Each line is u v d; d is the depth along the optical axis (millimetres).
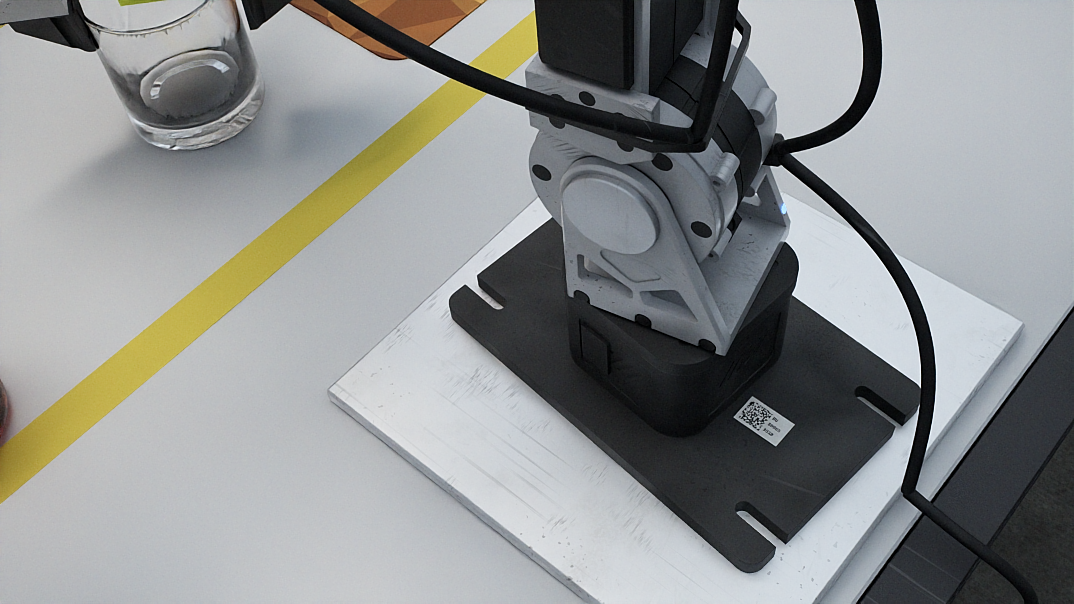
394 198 681
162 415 604
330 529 560
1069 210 644
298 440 590
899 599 525
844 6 752
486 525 556
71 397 614
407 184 687
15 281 663
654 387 527
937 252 633
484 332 596
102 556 559
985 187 657
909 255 633
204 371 618
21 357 631
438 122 715
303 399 604
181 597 545
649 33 395
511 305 605
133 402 610
